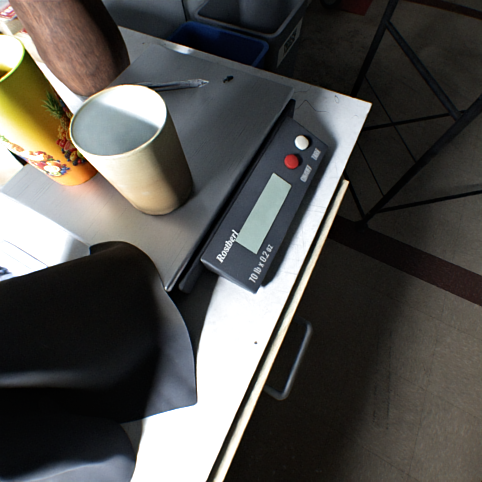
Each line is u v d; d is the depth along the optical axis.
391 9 0.771
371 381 1.009
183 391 0.254
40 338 0.179
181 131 0.323
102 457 0.215
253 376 0.268
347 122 0.393
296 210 0.311
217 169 0.296
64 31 0.323
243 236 0.281
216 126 0.323
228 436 0.248
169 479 0.228
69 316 0.200
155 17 0.861
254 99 0.341
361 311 1.118
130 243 0.262
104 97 0.211
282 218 0.302
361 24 1.991
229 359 0.265
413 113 1.584
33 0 0.293
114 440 0.226
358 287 1.162
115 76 0.396
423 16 2.001
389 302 1.129
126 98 0.218
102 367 0.213
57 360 0.183
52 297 0.191
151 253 0.256
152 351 0.263
